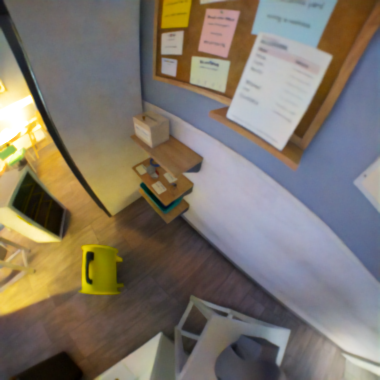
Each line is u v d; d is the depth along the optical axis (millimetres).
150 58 632
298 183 472
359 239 313
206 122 660
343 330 463
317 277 562
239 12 234
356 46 106
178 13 339
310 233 512
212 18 296
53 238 1084
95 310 866
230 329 389
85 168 881
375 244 252
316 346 649
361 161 243
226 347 333
